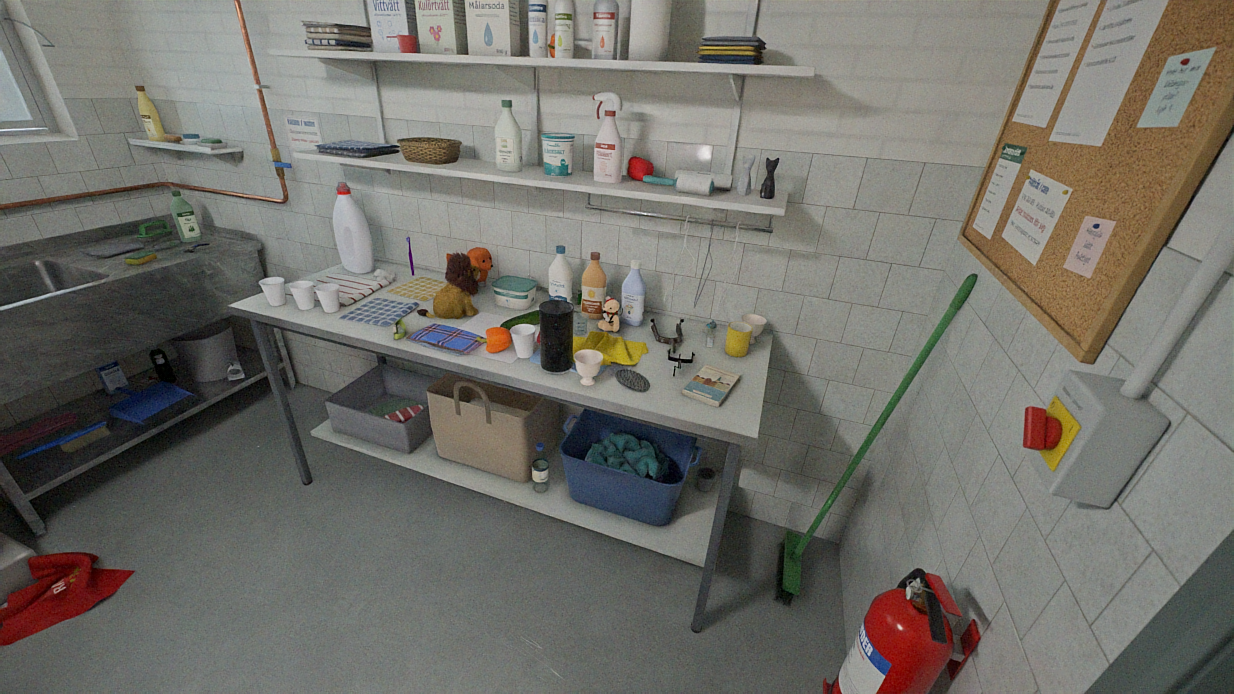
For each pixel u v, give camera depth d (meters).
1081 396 0.664
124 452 2.380
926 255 1.511
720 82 1.514
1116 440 0.629
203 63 2.197
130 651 1.582
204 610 1.711
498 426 1.897
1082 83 0.935
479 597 1.795
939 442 1.276
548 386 1.425
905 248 1.523
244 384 2.605
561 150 1.578
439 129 1.917
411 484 2.273
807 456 1.954
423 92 1.879
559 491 1.975
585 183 1.551
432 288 2.022
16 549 1.734
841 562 1.975
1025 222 1.038
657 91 1.587
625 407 1.358
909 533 1.346
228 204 2.523
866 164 1.466
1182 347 0.612
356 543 1.978
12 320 1.734
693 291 1.829
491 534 2.044
